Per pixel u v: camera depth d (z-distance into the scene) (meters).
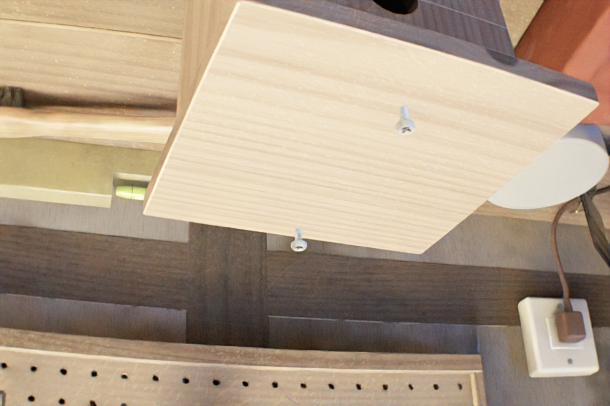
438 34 0.263
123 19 0.481
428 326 0.690
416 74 0.268
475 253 0.750
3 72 0.518
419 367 0.620
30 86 0.536
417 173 0.333
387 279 0.701
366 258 0.706
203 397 0.557
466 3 0.334
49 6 0.462
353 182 0.337
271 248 0.681
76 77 0.532
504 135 0.307
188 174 0.323
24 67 0.515
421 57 0.259
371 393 0.601
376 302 0.685
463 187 0.347
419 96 0.280
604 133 0.638
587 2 0.423
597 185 0.727
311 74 0.265
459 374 0.635
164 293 0.626
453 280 0.724
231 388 0.568
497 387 0.679
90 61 0.517
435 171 0.332
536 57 0.491
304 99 0.279
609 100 0.485
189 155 0.309
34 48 0.498
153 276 0.630
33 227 0.617
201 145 0.303
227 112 0.284
